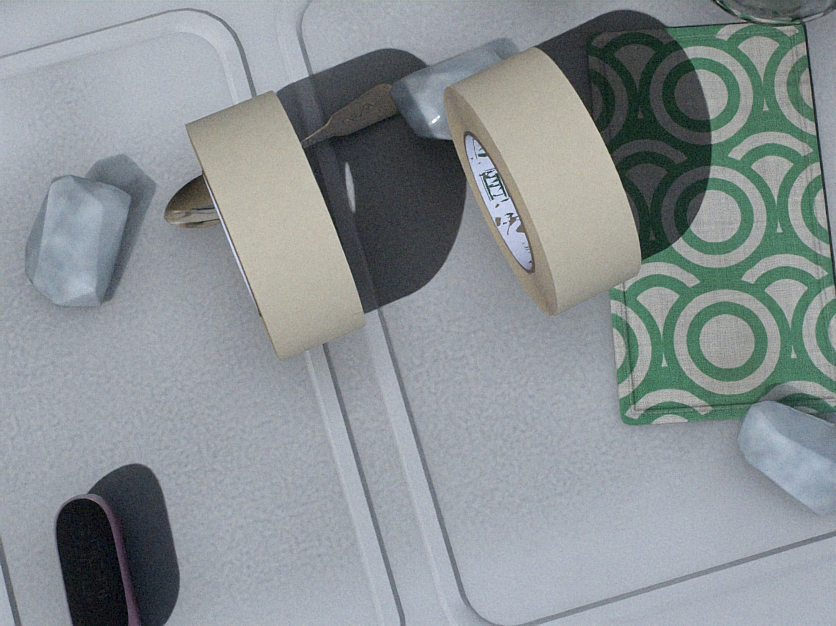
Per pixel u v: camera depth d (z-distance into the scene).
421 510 1.002
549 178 0.912
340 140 1.054
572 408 1.017
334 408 1.015
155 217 1.043
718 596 0.993
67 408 1.018
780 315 1.024
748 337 1.021
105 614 0.953
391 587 0.992
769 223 1.036
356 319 0.950
